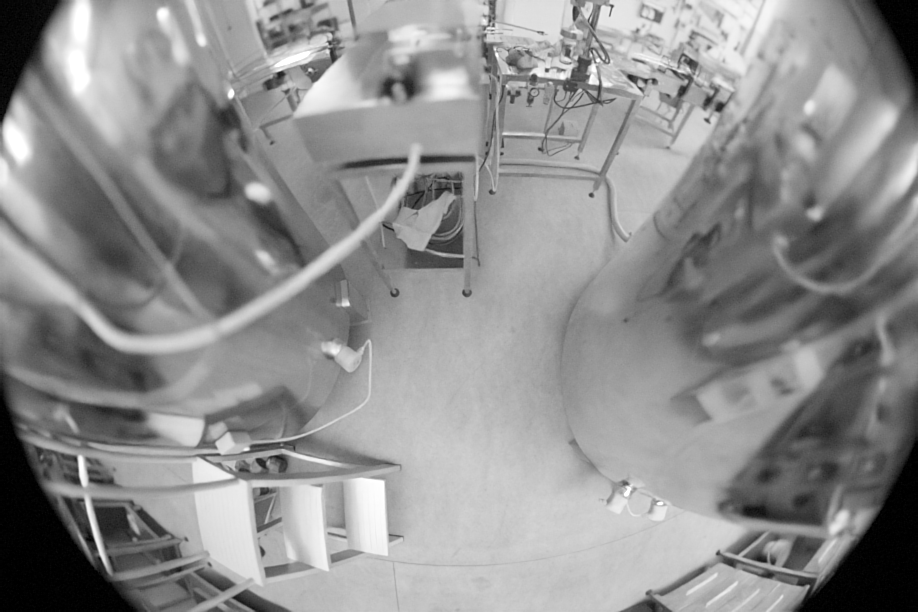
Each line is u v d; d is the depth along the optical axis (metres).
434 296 1.446
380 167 0.657
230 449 0.487
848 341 0.077
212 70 0.363
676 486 0.371
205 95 0.342
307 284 0.829
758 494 0.150
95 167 0.101
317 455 1.010
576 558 0.735
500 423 1.134
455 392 1.208
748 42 1.766
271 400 0.655
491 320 1.384
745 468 0.194
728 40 1.966
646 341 0.518
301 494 0.600
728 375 0.272
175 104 0.255
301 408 0.837
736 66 2.292
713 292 0.333
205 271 0.395
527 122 2.237
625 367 0.590
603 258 1.565
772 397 0.180
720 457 0.253
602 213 1.737
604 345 0.726
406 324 1.369
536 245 1.604
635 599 0.481
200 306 0.384
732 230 0.300
